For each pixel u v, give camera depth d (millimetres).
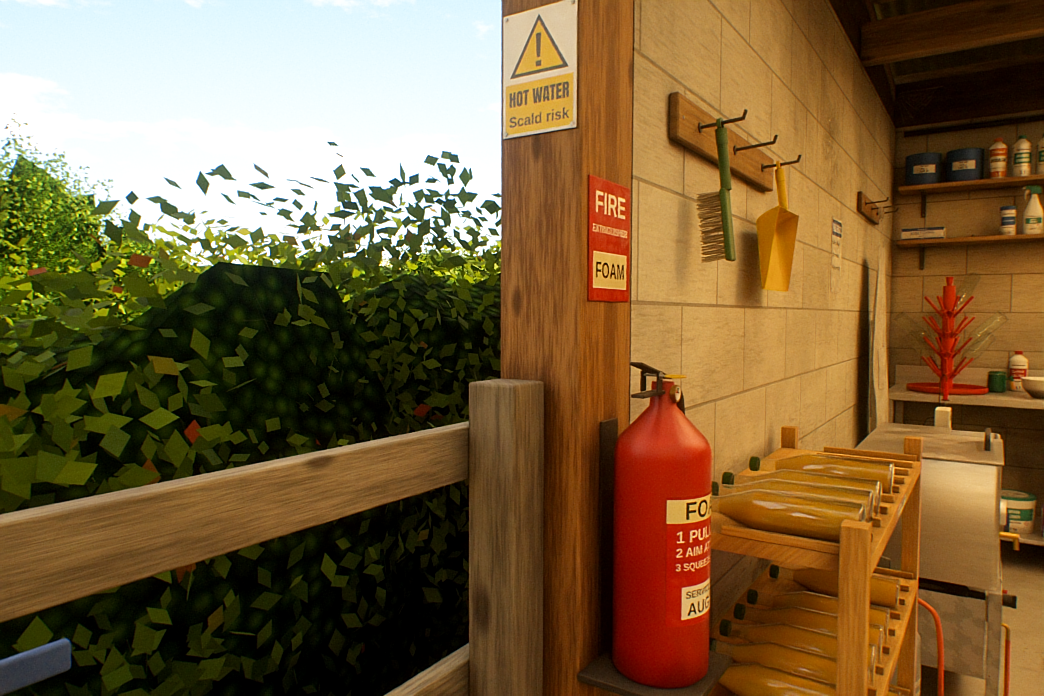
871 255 3732
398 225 3037
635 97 1271
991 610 2231
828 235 2764
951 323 3999
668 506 1077
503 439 1087
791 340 2306
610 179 1189
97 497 686
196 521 745
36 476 829
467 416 2076
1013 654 2784
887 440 2616
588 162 1124
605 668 1157
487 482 1107
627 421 1273
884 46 3206
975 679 2592
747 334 1892
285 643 1310
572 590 1145
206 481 755
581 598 1147
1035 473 4097
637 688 1096
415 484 1028
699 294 1575
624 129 1228
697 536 1092
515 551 1089
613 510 1161
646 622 1095
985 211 4183
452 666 1123
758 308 1973
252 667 1253
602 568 1193
